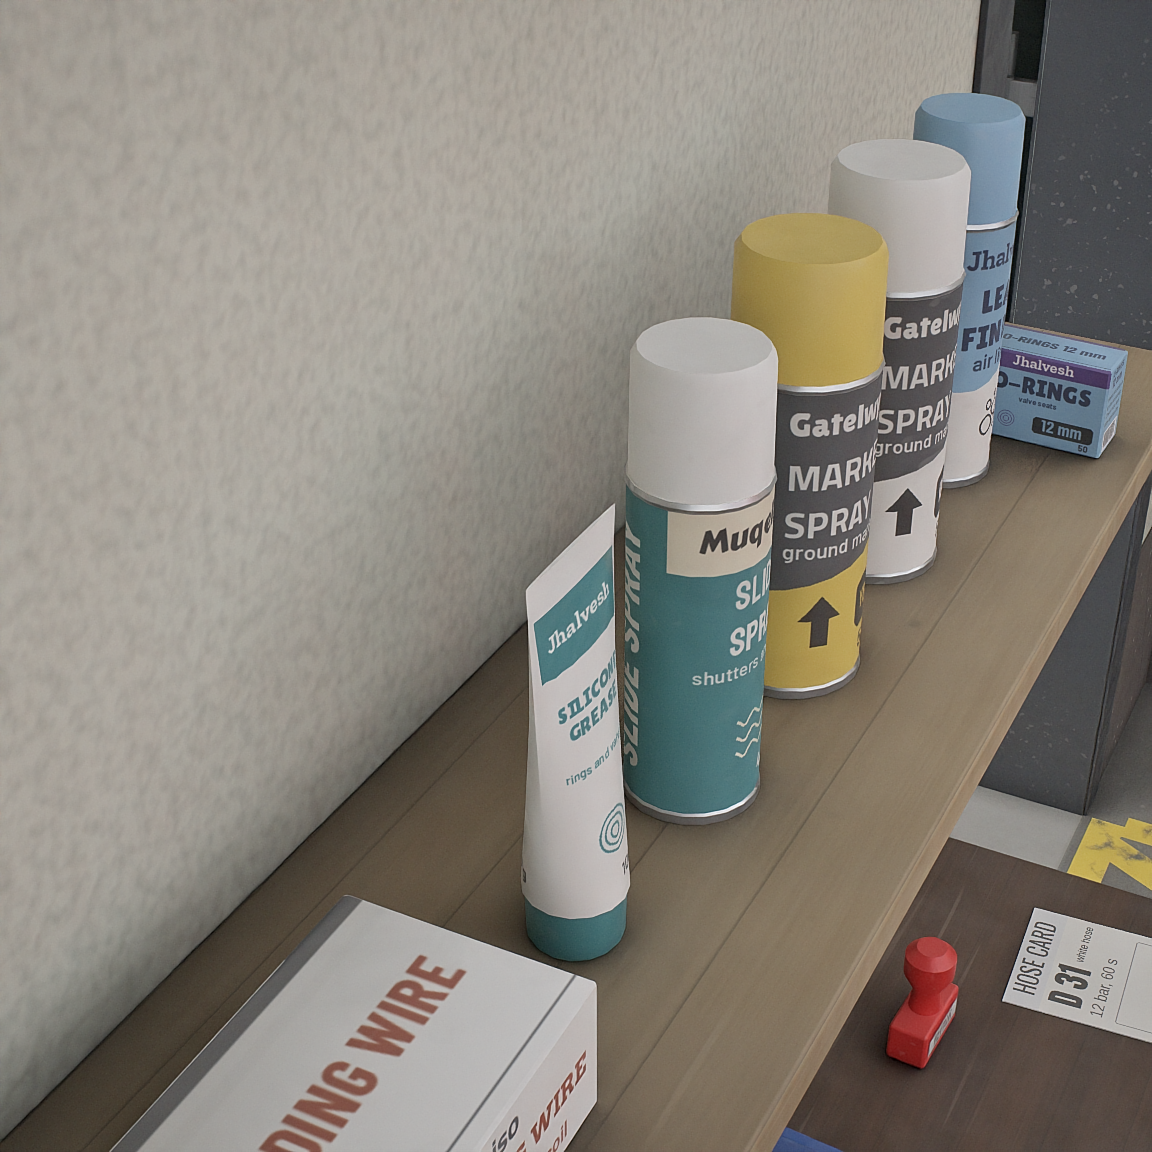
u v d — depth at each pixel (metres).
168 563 0.611
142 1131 0.534
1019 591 0.885
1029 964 1.320
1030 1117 1.199
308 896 0.703
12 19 0.489
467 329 0.752
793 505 0.762
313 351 0.656
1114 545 2.576
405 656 0.772
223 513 0.632
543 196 0.782
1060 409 0.994
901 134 1.200
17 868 0.578
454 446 0.766
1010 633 0.854
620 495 0.932
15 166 0.504
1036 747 2.797
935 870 1.410
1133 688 2.986
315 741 0.723
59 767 0.585
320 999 0.580
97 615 0.584
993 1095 1.216
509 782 0.762
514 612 0.855
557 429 0.849
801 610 0.788
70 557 0.565
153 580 0.605
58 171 0.520
